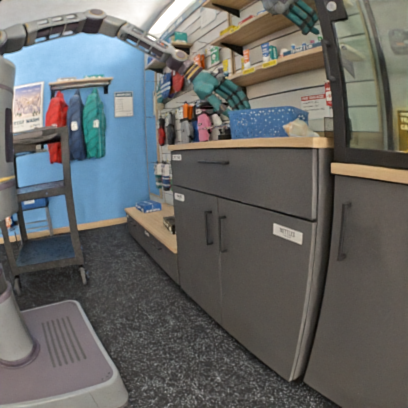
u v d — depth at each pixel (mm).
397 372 422
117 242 2501
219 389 817
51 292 1495
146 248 2068
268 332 834
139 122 3093
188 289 1413
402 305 439
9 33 538
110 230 2902
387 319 474
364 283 539
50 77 2403
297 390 762
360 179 525
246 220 867
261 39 1194
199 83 1012
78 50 2491
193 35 1786
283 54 903
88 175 2898
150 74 2721
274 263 772
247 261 894
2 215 477
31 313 808
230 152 887
